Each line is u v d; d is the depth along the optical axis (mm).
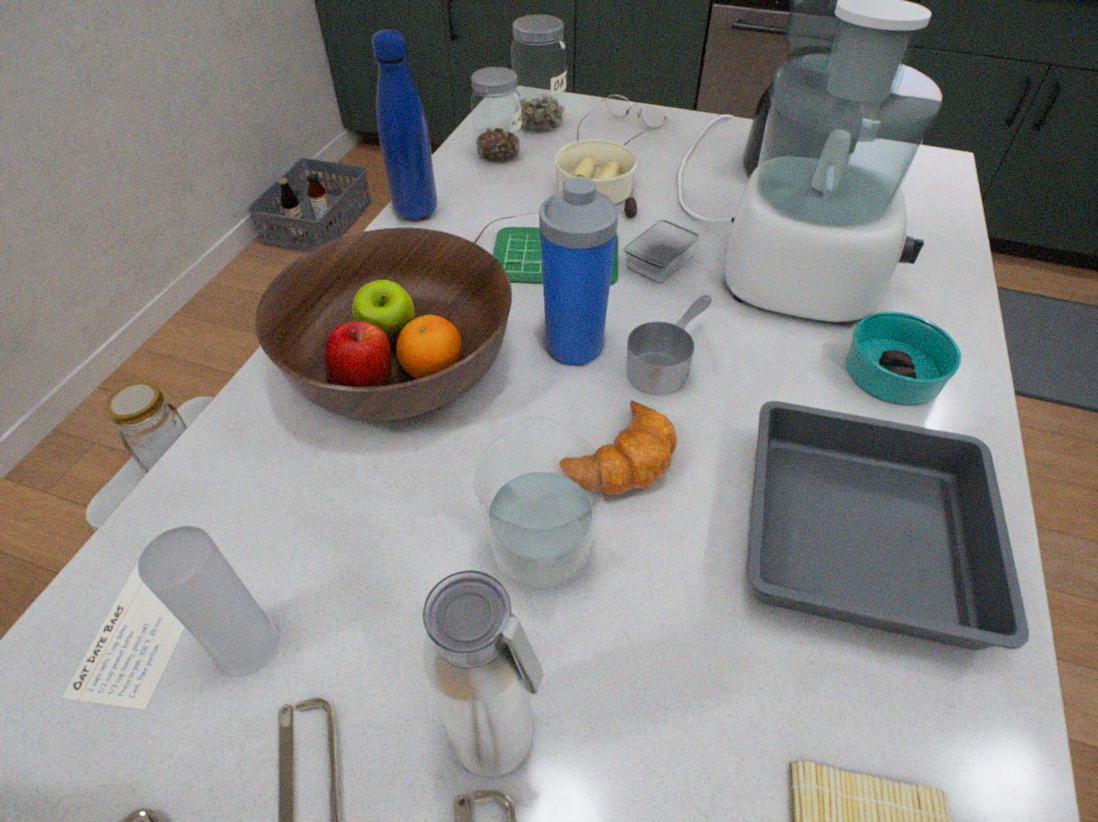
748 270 862
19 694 572
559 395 803
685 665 590
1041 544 1699
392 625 615
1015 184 2267
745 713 563
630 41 2342
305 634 609
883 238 791
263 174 2574
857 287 827
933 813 503
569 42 2410
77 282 1940
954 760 537
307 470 731
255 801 519
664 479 722
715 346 859
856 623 606
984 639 552
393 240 854
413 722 559
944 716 559
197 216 2312
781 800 519
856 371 805
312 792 524
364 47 2673
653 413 722
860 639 604
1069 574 1643
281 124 2602
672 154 1184
